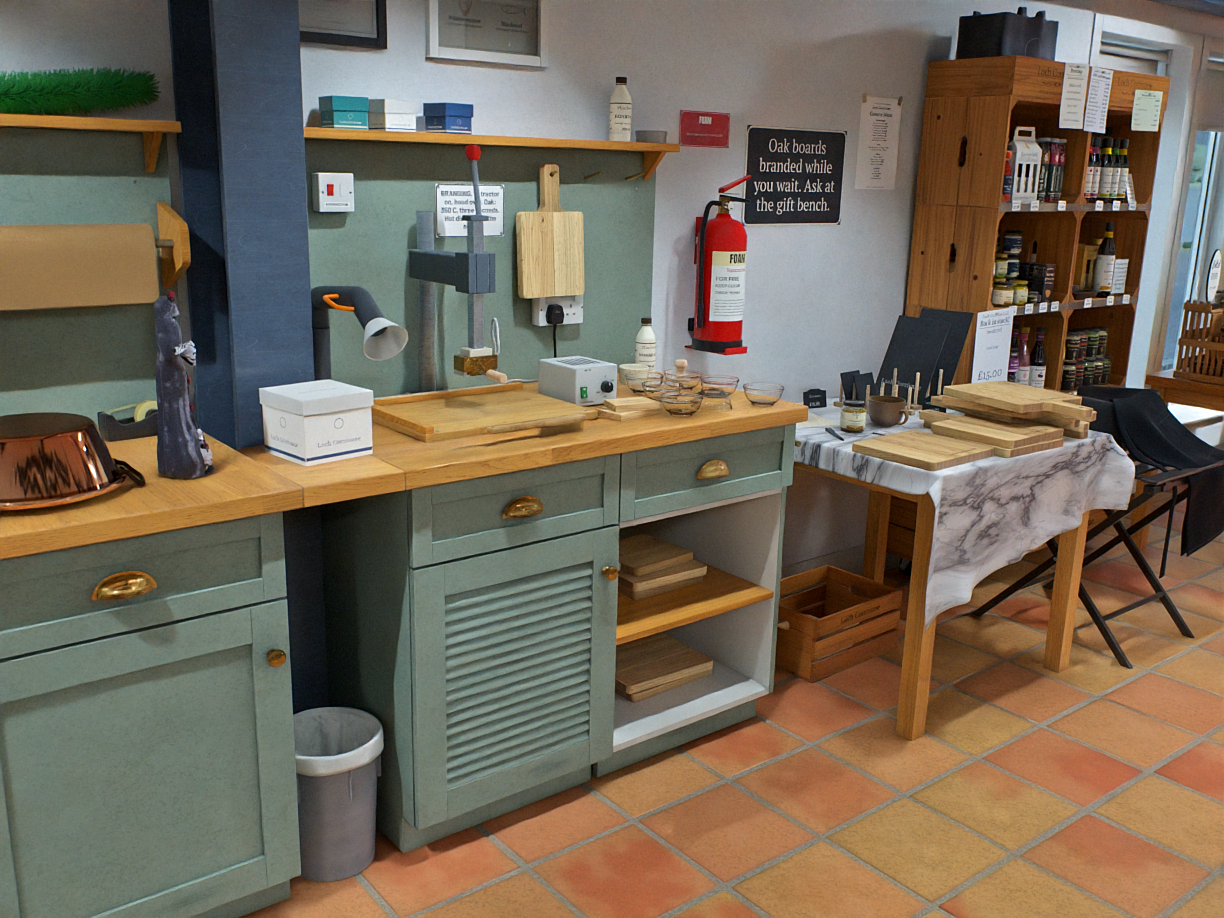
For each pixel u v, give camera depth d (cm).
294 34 218.5
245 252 221.6
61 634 183.0
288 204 224.9
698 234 325.3
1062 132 394.9
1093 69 380.1
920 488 280.4
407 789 238.9
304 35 246.6
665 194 322.5
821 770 283.7
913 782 279.1
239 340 224.7
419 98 268.8
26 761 184.6
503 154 283.7
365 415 222.4
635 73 306.8
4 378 223.7
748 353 357.8
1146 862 248.5
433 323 273.6
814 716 311.9
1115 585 419.1
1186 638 371.9
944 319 368.6
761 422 272.7
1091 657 355.1
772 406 280.9
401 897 230.4
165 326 198.5
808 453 310.0
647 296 323.4
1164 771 287.1
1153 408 360.7
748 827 258.1
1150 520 379.3
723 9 321.2
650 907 229.2
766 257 353.6
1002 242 419.2
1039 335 403.7
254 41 214.1
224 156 215.2
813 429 324.1
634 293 320.1
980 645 362.2
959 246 377.4
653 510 260.3
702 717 289.8
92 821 193.7
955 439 305.5
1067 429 322.1
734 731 302.4
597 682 260.9
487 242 286.3
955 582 290.3
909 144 385.0
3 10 212.3
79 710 188.2
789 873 241.5
